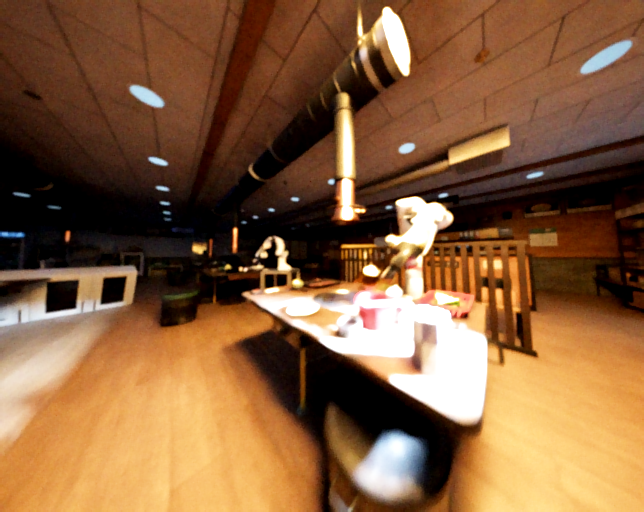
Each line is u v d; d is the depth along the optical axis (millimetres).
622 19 818
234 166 2168
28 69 1023
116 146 1754
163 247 6403
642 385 938
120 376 1030
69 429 718
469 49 936
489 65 1016
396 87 1147
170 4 761
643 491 523
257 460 607
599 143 1751
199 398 869
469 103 1273
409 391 299
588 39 895
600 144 1768
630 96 1223
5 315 1775
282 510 488
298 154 1464
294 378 1005
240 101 1246
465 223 4266
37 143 1703
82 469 584
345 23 827
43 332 1624
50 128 1500
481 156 1615
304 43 905
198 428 720
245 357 1213
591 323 1758
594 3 765
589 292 2993
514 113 1368
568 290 3153
